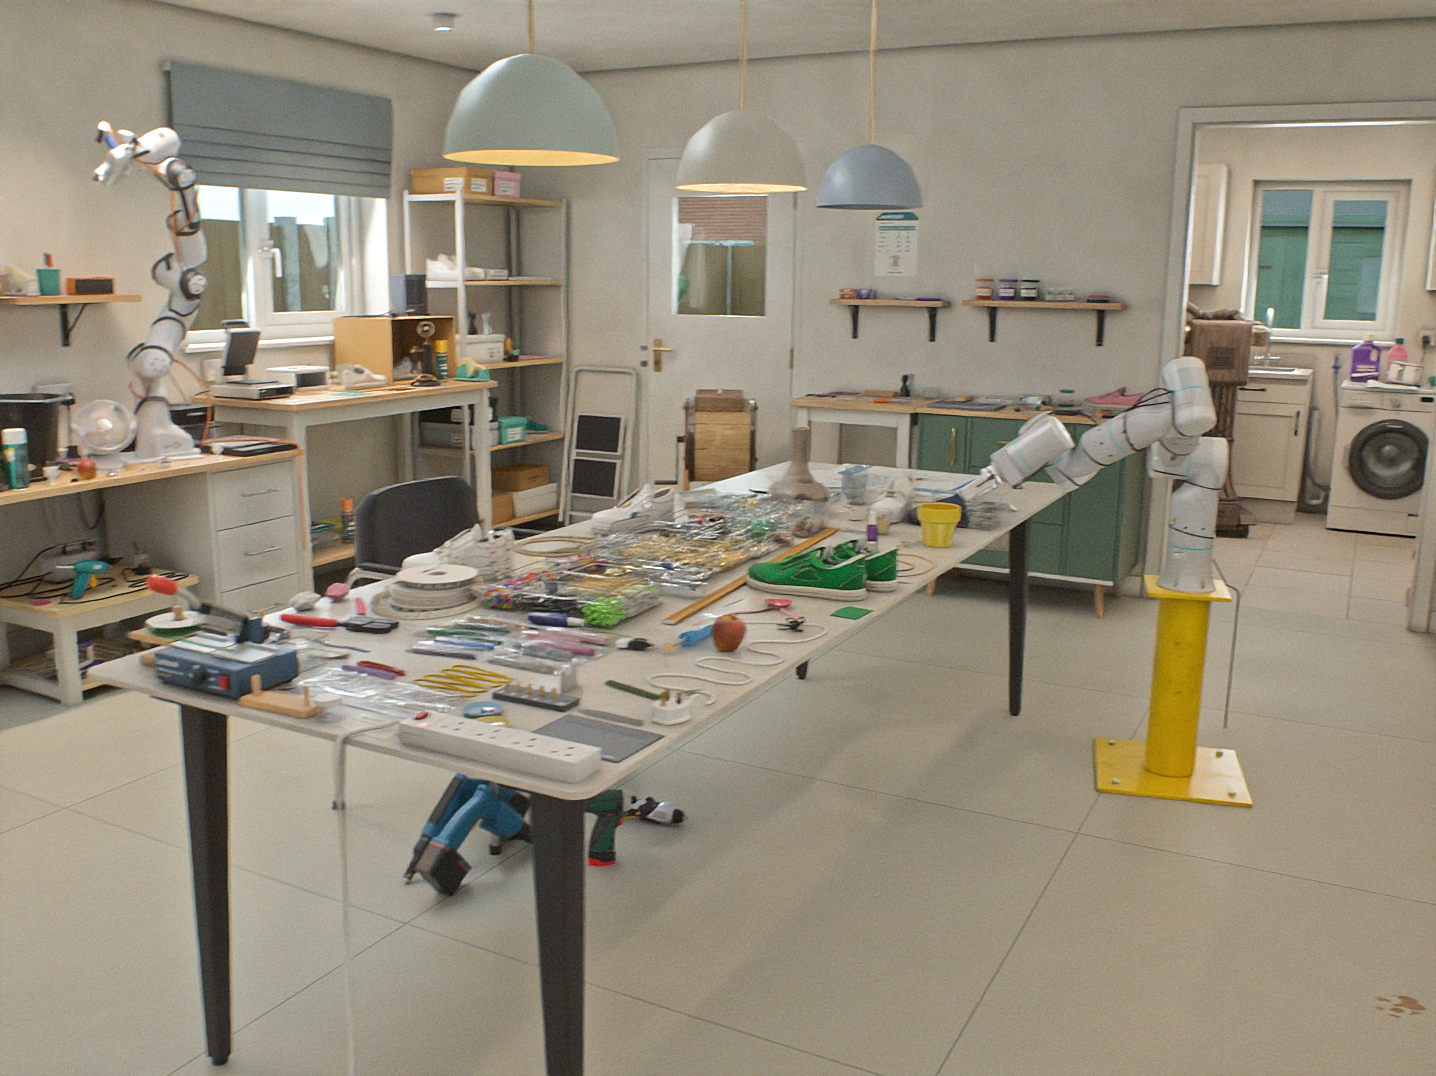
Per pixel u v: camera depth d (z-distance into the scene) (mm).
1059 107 5442
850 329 6084
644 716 1861
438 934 2694
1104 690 4360
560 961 1782
